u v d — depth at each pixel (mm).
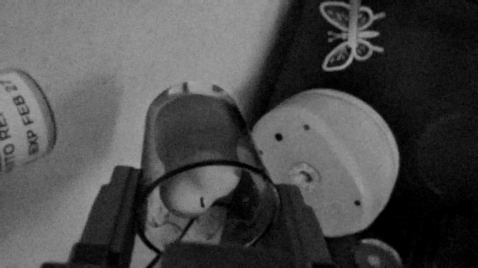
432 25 340
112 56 261
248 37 408
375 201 355
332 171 360
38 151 141
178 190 153
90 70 252
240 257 87
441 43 341
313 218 144
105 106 282
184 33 313
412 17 347
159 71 312
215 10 332
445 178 381
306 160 372
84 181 309
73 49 232
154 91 321
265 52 464
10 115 128
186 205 154
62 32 219
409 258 435
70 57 233
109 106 286
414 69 362
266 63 484
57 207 298
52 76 230
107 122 293
